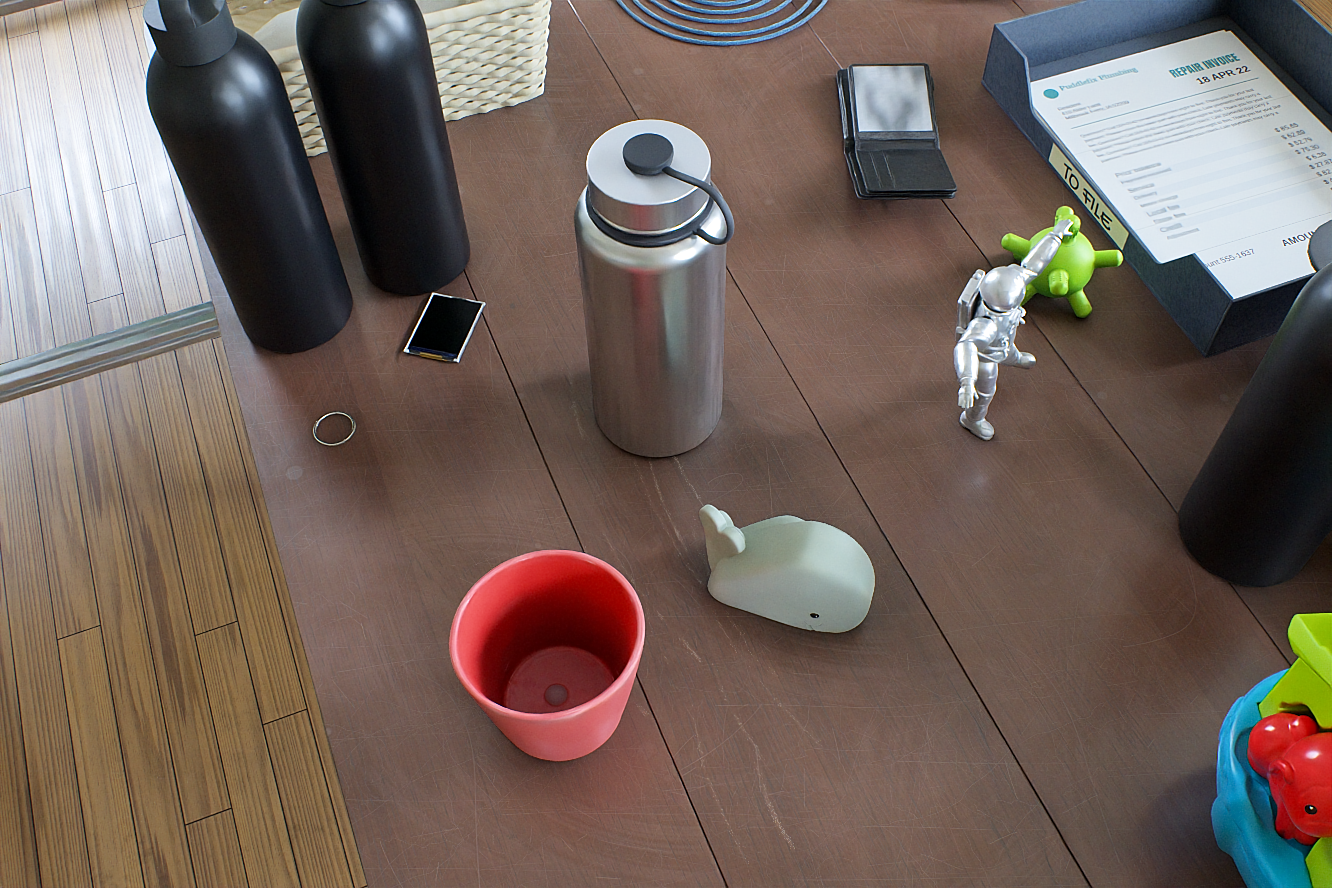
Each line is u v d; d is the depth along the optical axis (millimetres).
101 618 1697
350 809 760
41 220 2132
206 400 1904
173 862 1507
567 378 944
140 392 1916
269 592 1714
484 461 903
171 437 1866
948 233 1021
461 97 1093
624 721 789
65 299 2028
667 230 735
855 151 1064
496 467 900
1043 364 943
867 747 776
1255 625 817
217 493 1808
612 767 772
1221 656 805
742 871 734
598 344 823
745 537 818
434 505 883
